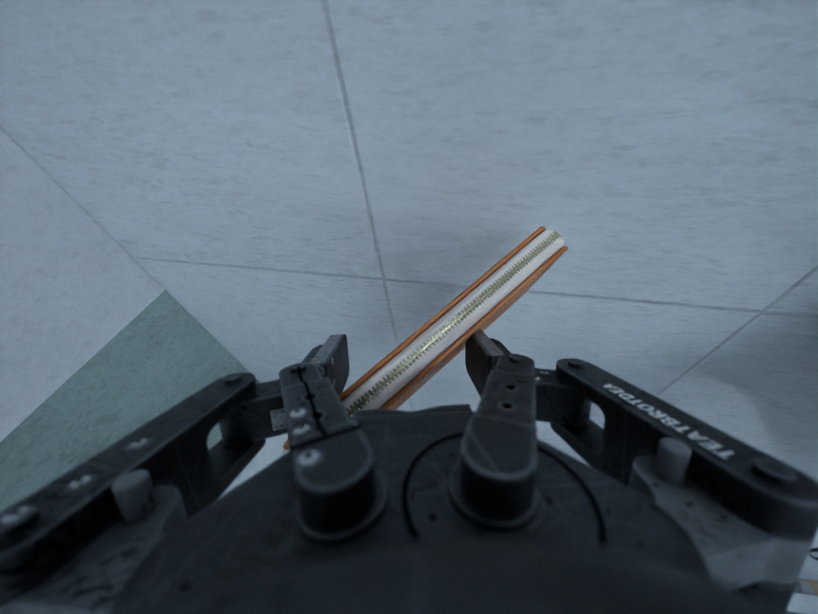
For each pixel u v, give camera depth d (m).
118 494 0.050
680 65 0.129
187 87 0.177
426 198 0.201
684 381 0.295
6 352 0.243
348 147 0.186
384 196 0.206
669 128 0.146
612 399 0.075
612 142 0.155
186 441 0.066
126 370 0.331
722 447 0.057
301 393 0.071
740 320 0.225
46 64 0.184
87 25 0.163
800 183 0.152
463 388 0.403
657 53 0.128
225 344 0.452
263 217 0.243
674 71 0.131
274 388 0.095
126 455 0.058
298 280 0.297
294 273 0.290
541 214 0.193
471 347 0.133
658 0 0.116
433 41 0.139
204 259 0.302
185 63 0.168
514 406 0.064
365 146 0.183
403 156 0.183
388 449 0.060
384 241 0.237
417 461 0.056
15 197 0.239
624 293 0.228
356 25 0.141
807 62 0.121
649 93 0.138
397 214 0.215
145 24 0.157
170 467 0.062
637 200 0.175
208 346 0.433
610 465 0.077
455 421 0.069
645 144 0.153
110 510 0.051
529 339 0.294
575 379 0.088
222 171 0.218
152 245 0.302
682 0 0.115
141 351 0.344
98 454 0.059
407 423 0.068
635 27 0.123
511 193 0.187
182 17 0.152
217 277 0.322
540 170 0.173
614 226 0.190
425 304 0.286
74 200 0.274
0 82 0.199
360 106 0.167
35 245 0.253
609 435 0.077
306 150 0.192
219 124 0.191
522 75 0.142
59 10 0.160
